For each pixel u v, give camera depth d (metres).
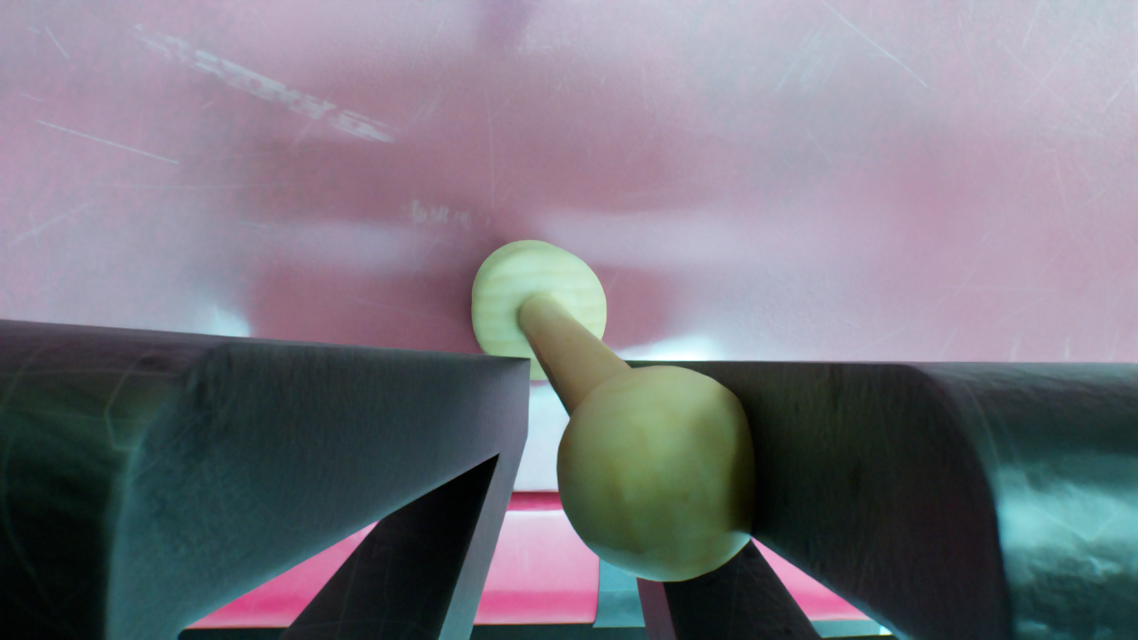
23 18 0.140
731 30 0.152
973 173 0.159
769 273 0.158
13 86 0.141
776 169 0.155
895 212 0.159
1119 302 0.165
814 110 0.155
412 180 0.149
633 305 0.156
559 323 0.094
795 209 0.157
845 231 0.158
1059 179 0.161
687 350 0.158
